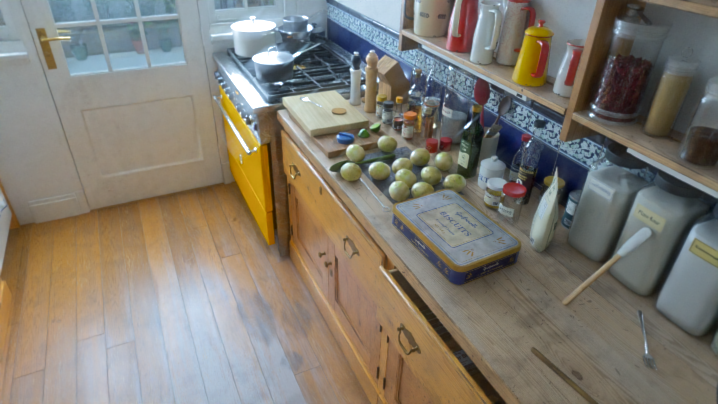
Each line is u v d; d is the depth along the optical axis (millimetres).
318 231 2218
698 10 1000
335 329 2235
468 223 1447
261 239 2887
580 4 1430
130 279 2580
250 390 2039
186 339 2255
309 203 2122
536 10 1583
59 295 2472
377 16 2537
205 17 2807
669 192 1161
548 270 1375
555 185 1357
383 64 2274
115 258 2718
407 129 1994
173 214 3080
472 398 1151
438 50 1845
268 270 2661
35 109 2676
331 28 3087
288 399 2007
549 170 1672
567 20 1483
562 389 1052
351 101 2340
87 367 2116
